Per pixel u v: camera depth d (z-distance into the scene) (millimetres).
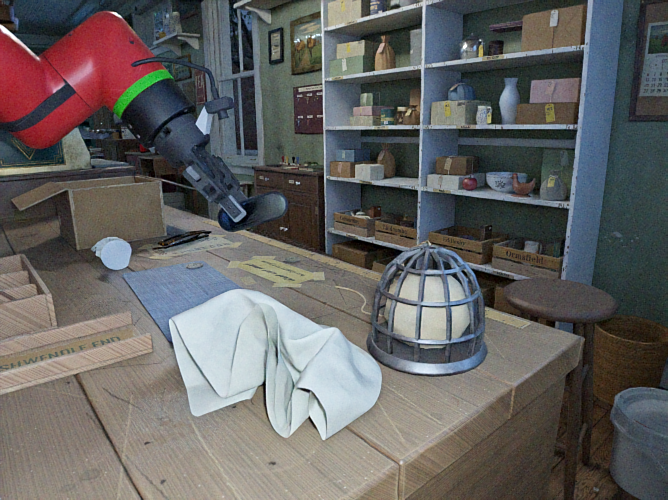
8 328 533
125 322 569
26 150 1328
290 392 409
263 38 4022
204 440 364
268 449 354
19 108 581
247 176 4655
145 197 1039
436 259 466
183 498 305
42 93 595
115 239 885
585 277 2132
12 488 309
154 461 340
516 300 1358
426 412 397
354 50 2803
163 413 400
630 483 1418
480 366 472
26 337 503
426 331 462
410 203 3045
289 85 3846
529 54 1925
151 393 431
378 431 373
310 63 3569
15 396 423
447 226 2741
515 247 2374
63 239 1068
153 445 358
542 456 539
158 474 327
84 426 380
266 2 3629
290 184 3482
